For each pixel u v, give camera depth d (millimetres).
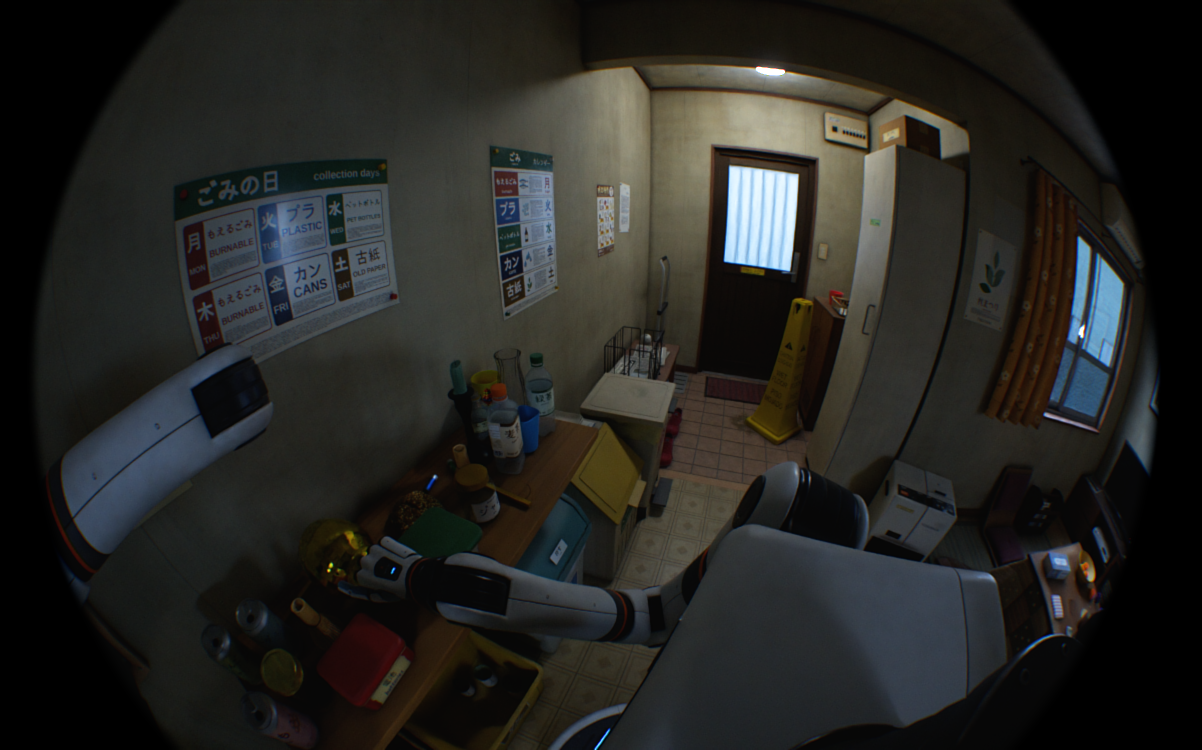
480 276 879
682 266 2643
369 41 342
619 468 1265
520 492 692
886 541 1097
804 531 190
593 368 1867
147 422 84
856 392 1301
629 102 1695
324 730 192
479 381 918
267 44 172
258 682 196
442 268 741
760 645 90
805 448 2010
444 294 766
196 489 257
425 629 401
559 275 1313
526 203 1000
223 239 269
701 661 88
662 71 1705
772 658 84
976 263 799
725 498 1691
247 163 262
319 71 293
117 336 122
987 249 742
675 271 2682
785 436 2077
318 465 497
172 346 220
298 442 455
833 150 1785
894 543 1069
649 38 946
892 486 1113
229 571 287
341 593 370
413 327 694
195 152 167
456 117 635
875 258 1141
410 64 455
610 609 363
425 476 719
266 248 345
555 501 695
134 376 158
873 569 107
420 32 428
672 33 906
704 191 2317
